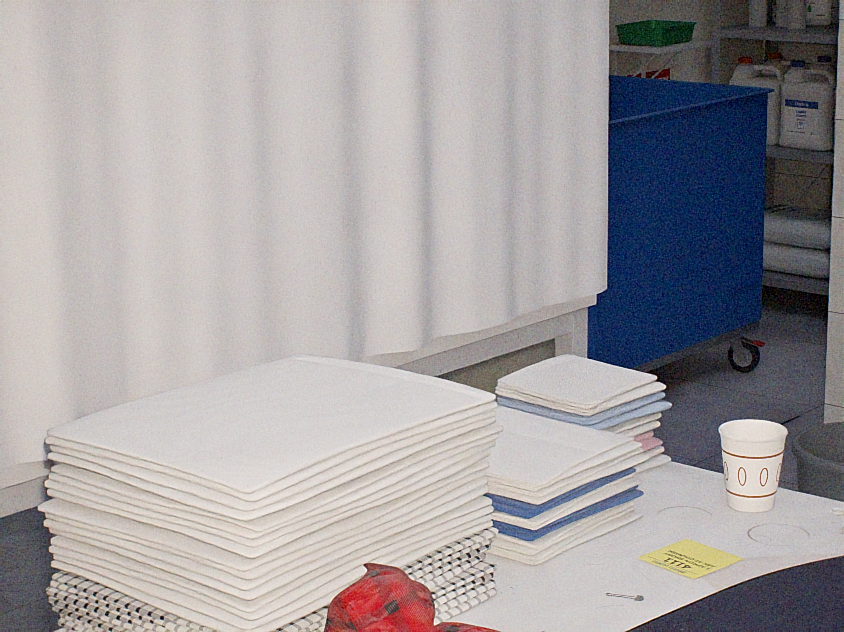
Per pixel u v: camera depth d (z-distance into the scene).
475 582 1.687
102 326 2.139
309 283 2.375
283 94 2.295
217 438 1.542
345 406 1.626
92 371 2.133
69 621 1.632
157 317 2.201
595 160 2.786
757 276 5.377
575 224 2.780
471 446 1.650
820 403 5.132
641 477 2.028
